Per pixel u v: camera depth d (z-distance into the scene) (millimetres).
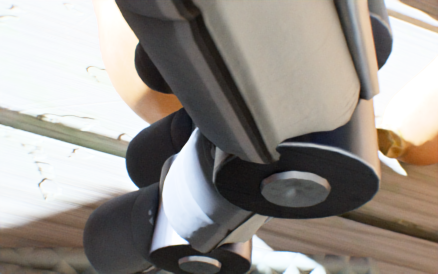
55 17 199
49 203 152
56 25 196
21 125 172
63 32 195
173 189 54
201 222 51
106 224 66
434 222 201
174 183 53
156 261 61
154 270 73
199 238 53
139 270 65
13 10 194
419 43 277
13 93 172
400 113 199
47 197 153
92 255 68
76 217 152
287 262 157
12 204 148
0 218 145
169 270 63
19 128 173
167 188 55
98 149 178
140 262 64
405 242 189
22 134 163
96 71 189
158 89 87
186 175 50
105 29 154
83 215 154
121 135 176
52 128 172
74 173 161
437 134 194
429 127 194
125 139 176
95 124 175
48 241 145
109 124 177
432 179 215
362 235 184
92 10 208
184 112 77
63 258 135
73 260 135
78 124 173
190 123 75
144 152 79
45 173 158
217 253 57
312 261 160
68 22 200
